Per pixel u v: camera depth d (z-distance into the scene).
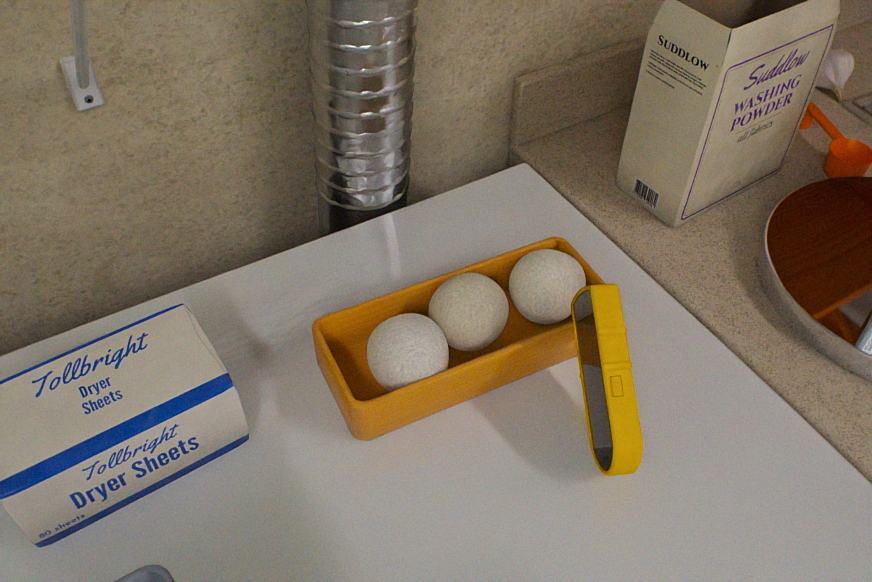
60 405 0.544
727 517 0.567
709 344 0.680
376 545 0.552
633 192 0.902
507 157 1.016
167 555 0.546
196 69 0.718
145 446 0.543
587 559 0.545
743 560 0.545
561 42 0.934
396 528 0.561
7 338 0.799
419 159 0.936
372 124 0.727
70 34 0.640
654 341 0.682
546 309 0.650
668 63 0.779
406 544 0.552
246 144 0.798
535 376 0.655
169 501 0.575
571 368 0.661
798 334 0.764
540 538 0.556
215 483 0.585
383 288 0.726
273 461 0.598
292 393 0.642
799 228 0.831
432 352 0.597
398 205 0.818
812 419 0.700
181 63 0.707
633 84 1.019
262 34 0.730
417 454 0.603
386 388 0.614
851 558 0.544
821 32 0.793
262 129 0.796
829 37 0.810
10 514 0.507
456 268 0.744
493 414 0.628
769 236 0.822
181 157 0.769
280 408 0.632
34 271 0.766
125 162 0.742
